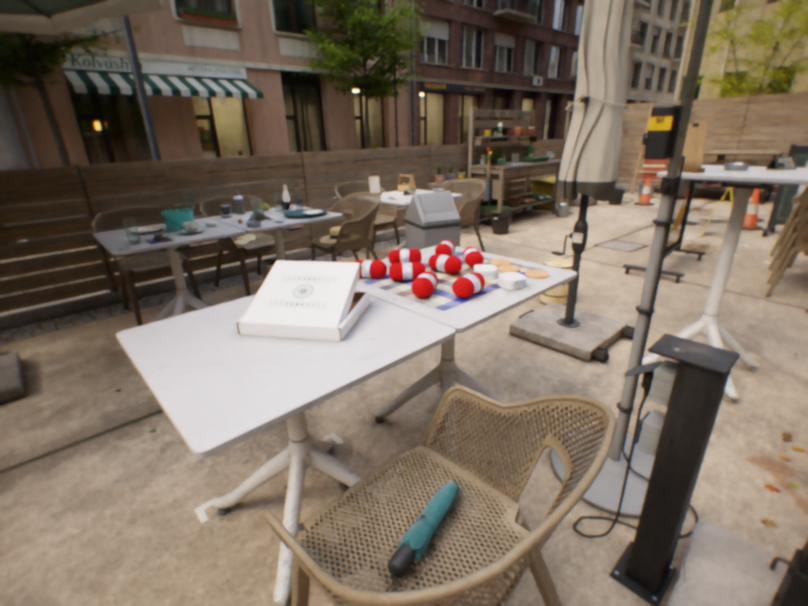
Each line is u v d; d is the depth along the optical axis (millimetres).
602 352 2428
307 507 1562
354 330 1255
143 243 2449
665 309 3171
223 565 1356
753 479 1620
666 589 1243
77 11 2793
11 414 2161
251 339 1219
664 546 1155
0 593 1288
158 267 3082
